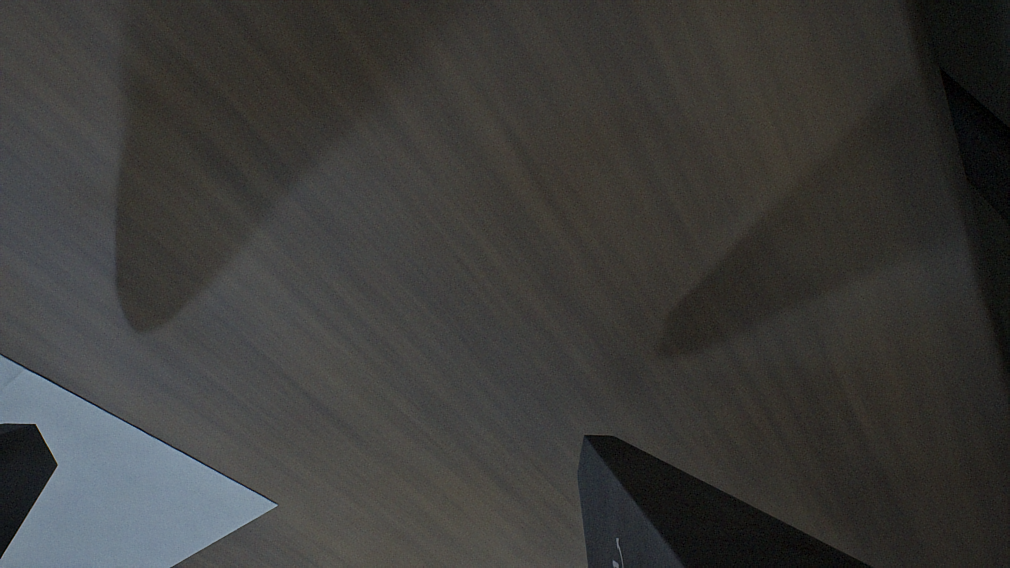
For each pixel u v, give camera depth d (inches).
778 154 4.06
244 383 5.37
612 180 4.18
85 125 4.00
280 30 3.63
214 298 4.82
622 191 4.23
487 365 5.21
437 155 4.09
